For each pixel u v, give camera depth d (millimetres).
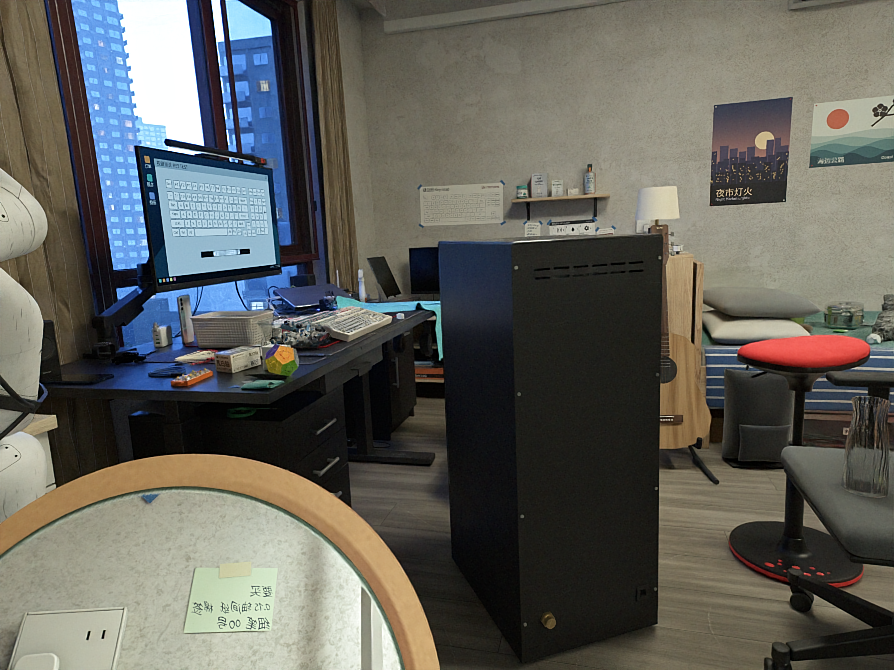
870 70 3429
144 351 1886
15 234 663
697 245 3807
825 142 3539
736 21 3547
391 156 4212
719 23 3570
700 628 1605
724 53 3589
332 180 3472
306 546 262
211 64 2694
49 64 1743
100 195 2104
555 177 3954
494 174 4051
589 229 3956
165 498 263
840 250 3616
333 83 3491
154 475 266
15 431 698
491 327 1452
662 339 2558
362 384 2761
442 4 3947
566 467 1435
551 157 3938
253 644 253
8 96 1621
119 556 257
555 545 1457
